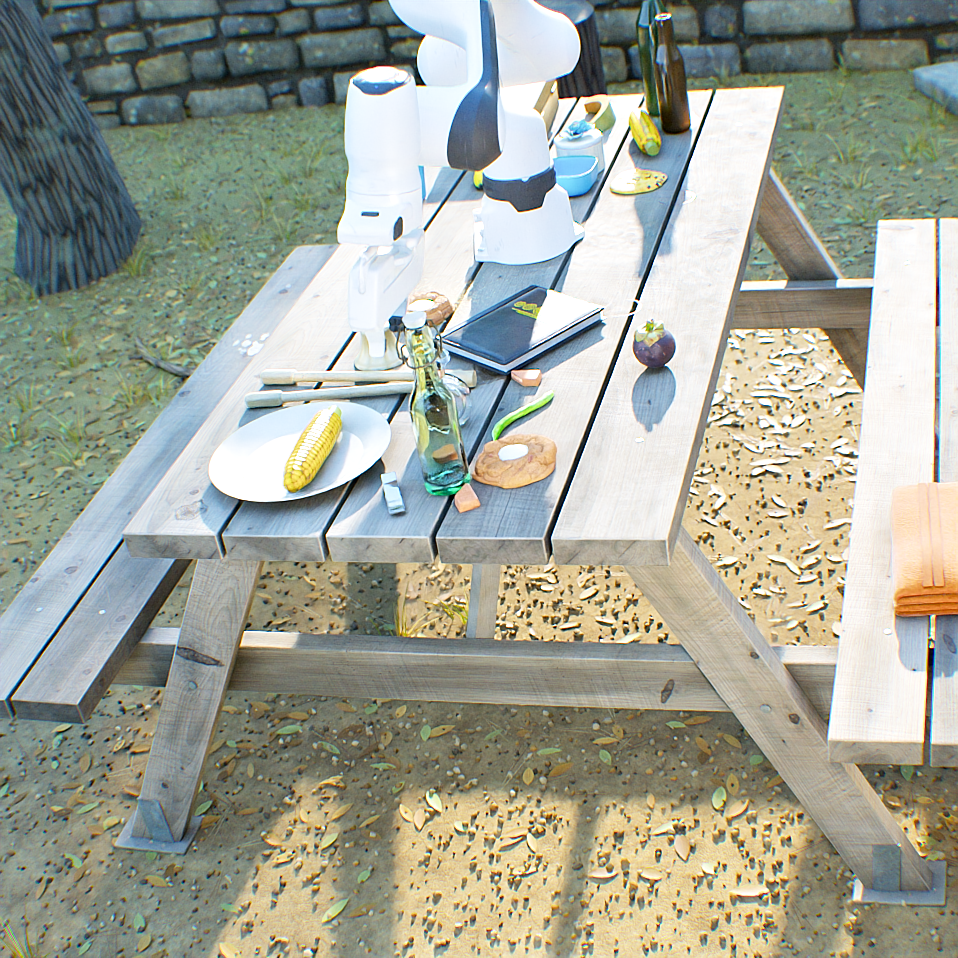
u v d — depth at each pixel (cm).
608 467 195.5
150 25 599.3
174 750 245.6
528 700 225.9
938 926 216.1
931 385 258.5
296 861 250.2
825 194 445.5
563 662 220.4
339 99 593.8
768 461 329.4
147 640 240.1
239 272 466.7
